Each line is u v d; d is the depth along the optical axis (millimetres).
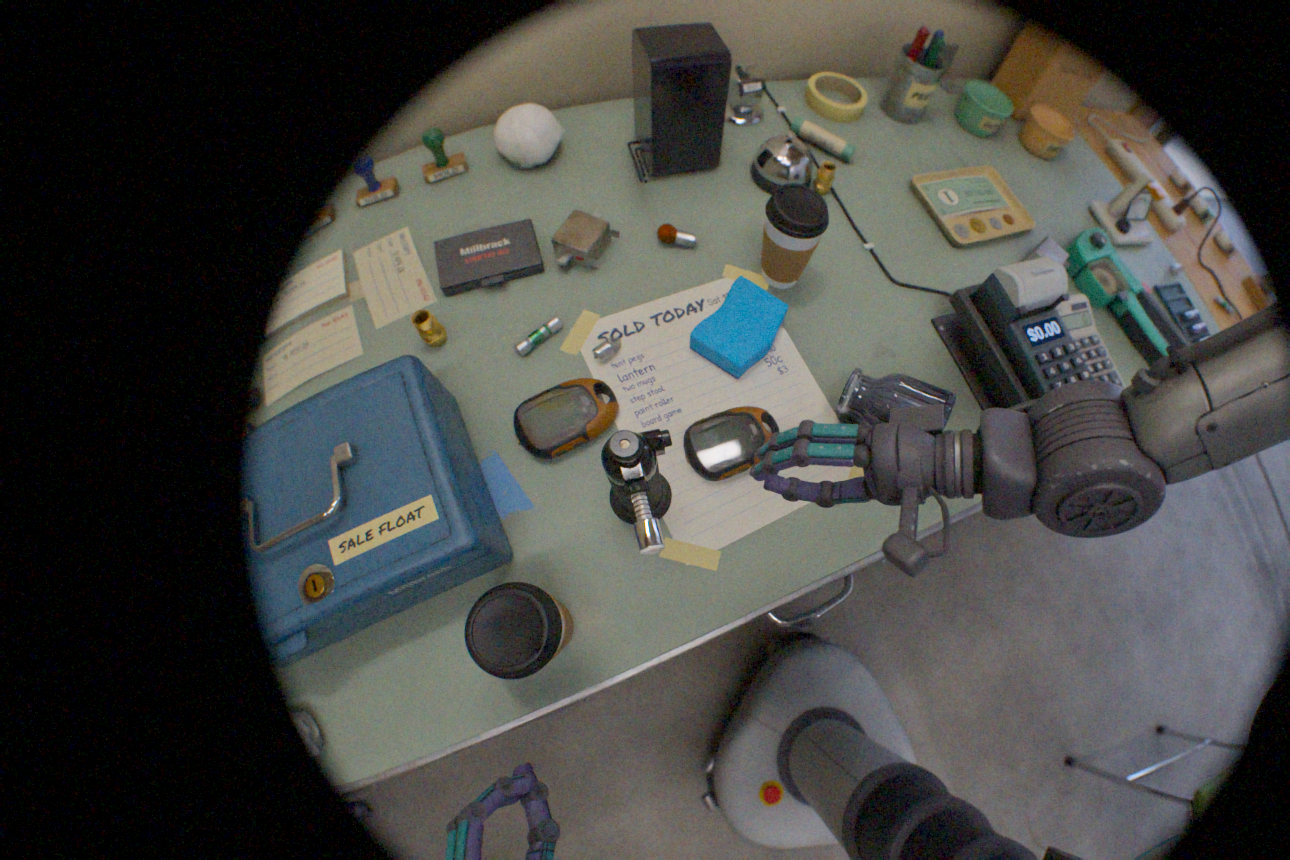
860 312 556
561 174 530
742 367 476
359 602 299
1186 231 834
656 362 485
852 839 533
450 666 371
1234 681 1430
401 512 317
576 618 404
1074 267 643
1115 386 217
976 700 1228
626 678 402
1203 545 1553
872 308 562
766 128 618
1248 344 160
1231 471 1699
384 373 339
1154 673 1365
